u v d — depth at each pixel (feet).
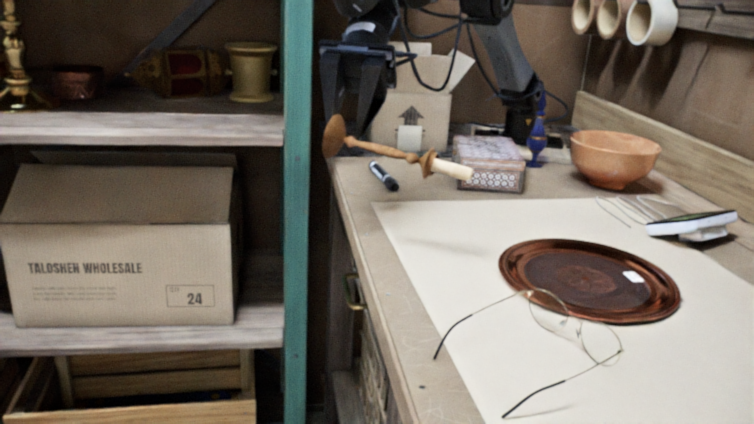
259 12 4.566
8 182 4.520
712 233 2.885
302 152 3.544
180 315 4.021
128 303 3.942
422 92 4.042
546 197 3.462
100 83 4.130
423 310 2.228
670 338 2.136
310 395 5.898
